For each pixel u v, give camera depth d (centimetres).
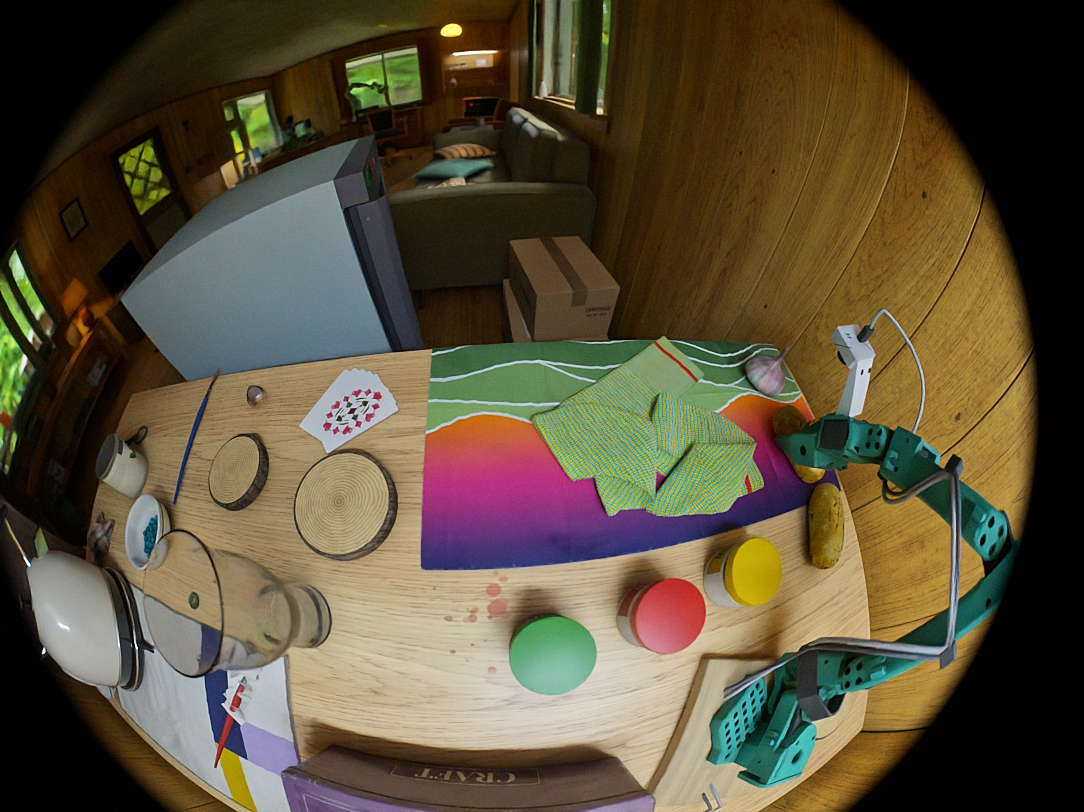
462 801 9.1
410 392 33.7
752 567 18.4
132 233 137.1
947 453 10.0
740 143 34.5
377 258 52.6
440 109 392.2
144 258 166.9
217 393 34.2
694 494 24.5
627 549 24.5
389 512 25.1
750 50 17.8
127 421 31.5
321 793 6.9
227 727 11.2
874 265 18.5
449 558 24.3
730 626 19.6
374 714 16.4
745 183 37.9
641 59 48.9
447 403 32.7
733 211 43.8
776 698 11.7
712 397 32.9
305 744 13.2
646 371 34.2
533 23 108.3
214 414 32.3
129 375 142.3
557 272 91.4
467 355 36.1
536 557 24.4
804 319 33.7
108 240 105.5
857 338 16.1
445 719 16.7
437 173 152.2
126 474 22.2
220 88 154.9
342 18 125.0
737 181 39.7
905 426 17.0
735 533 24.4
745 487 26.3
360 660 19.1
